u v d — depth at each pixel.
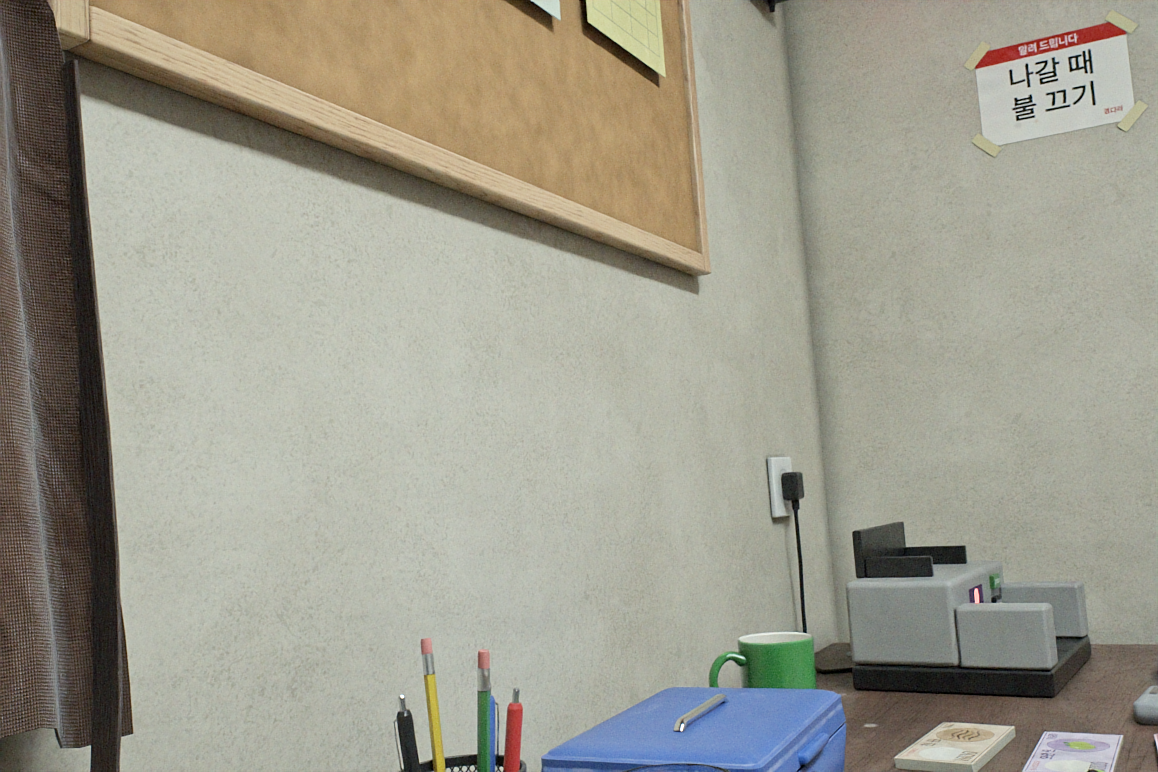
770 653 1.108
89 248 0.520
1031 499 1.615
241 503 0.669
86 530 0.522
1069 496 1.590
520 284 0.988
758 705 0.874
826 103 1.794
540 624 0.957
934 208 1.703
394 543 0.793
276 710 0.676
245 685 0.657
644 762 0.740
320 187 0.763
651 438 1.199
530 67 1.015
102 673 0.504
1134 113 1.572
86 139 0.598
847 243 1.766
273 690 0.676
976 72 1.681
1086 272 1.594
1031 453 1.618
